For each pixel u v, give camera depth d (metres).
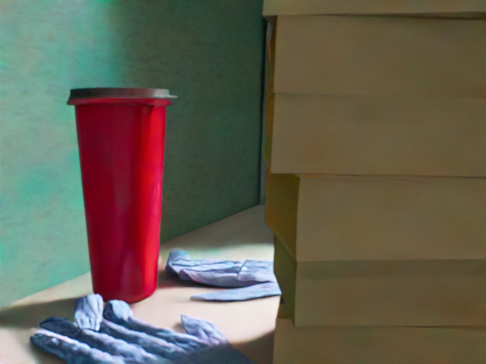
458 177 0.297
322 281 0.310
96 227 0.462
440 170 0.298
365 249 0.287
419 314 0.314
